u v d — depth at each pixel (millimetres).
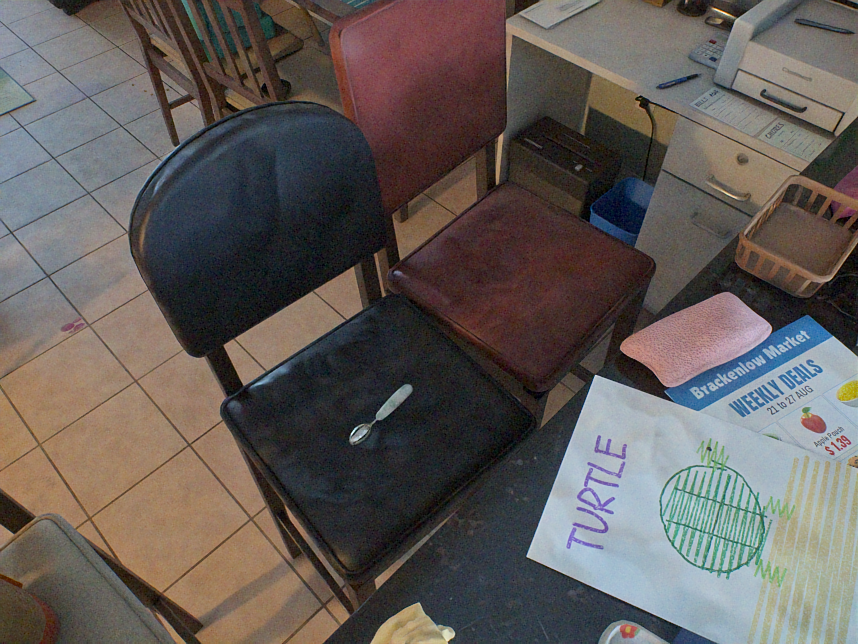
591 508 611
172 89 2944
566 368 1117
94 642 832
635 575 573
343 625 555
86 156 2654
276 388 1066
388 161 1077
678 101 1563
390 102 1018
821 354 718
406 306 1182
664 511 608
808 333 736
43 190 2528
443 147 1165
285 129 855
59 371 2006
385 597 568
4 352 2053
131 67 3060
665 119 2190
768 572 572
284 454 1001
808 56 1440
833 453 643
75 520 1715
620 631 533
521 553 590
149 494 1757
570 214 1331
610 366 714
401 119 1056
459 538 599
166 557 1652
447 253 1254
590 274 1220
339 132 915
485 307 1171
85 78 3007
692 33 1755
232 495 1754
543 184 2132
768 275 772
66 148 2688
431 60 1053
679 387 693
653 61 1672
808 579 567
